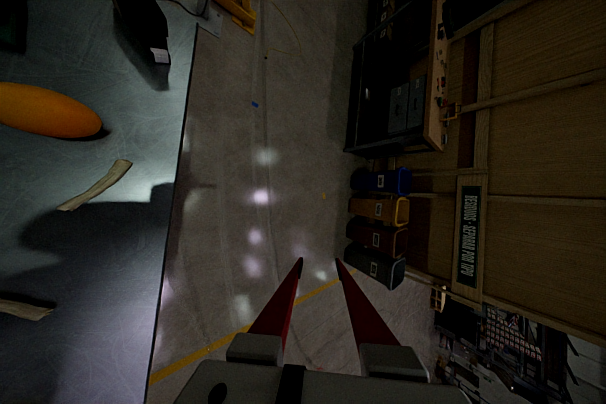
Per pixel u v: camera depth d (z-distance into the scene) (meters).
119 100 0.212
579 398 8.594
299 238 1.536
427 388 0.055
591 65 1.178
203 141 0.992
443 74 1.538
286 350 1.476
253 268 1.236
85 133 0.173
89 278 0.200
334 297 1.935
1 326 0.164
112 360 0.215
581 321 1.106
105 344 0.211
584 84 1.191
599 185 1.109
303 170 1.541
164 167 0.243
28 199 0.172
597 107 1.144
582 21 1.225
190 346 0.982
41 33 0.174
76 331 0.195
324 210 1.762
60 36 0.181
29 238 0.173
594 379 8.509
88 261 0.199
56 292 0.185
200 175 0.987
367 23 2.232
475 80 1.659
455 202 1.678
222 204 1.075
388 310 3.093
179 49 0.251
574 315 1.128
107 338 0.212
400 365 0.065
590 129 1.155
